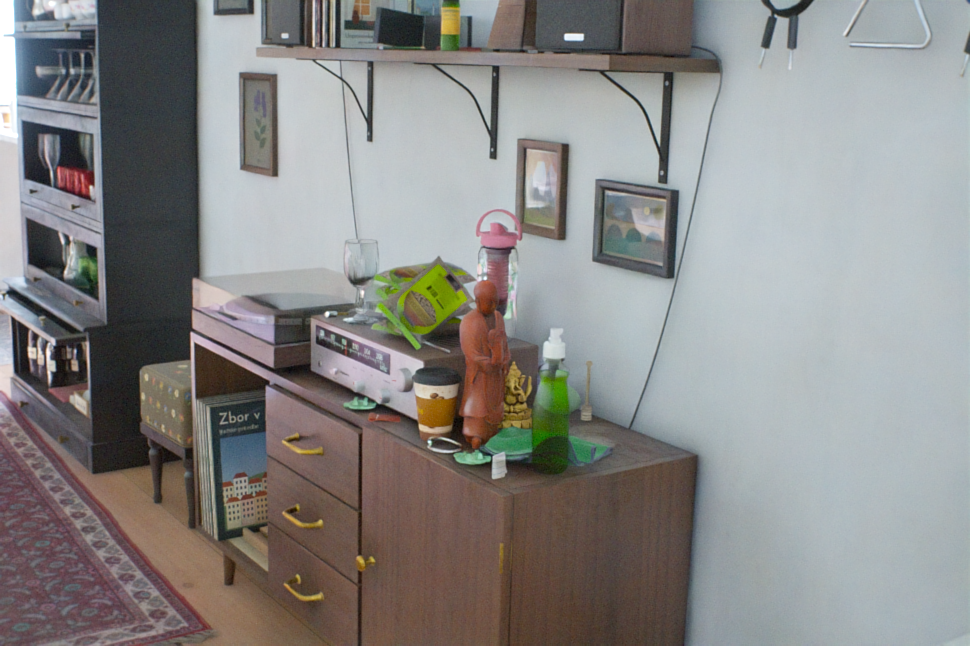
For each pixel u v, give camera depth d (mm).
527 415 2235
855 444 1854
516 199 2453
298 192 3261
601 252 2272
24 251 4405
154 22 3619
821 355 1890
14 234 6033
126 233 3698
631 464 2051
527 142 2403
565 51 1989
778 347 1959
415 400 2217
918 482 1767
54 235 4469
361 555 2302
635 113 2173
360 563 2228
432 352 2239
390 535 2188
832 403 1882
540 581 1962
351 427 2283
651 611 2122
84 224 3799
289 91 3245
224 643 2728
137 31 3595
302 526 2394
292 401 2456
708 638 2158
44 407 4151
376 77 2877
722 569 2113
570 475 1988
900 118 1728
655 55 2117
